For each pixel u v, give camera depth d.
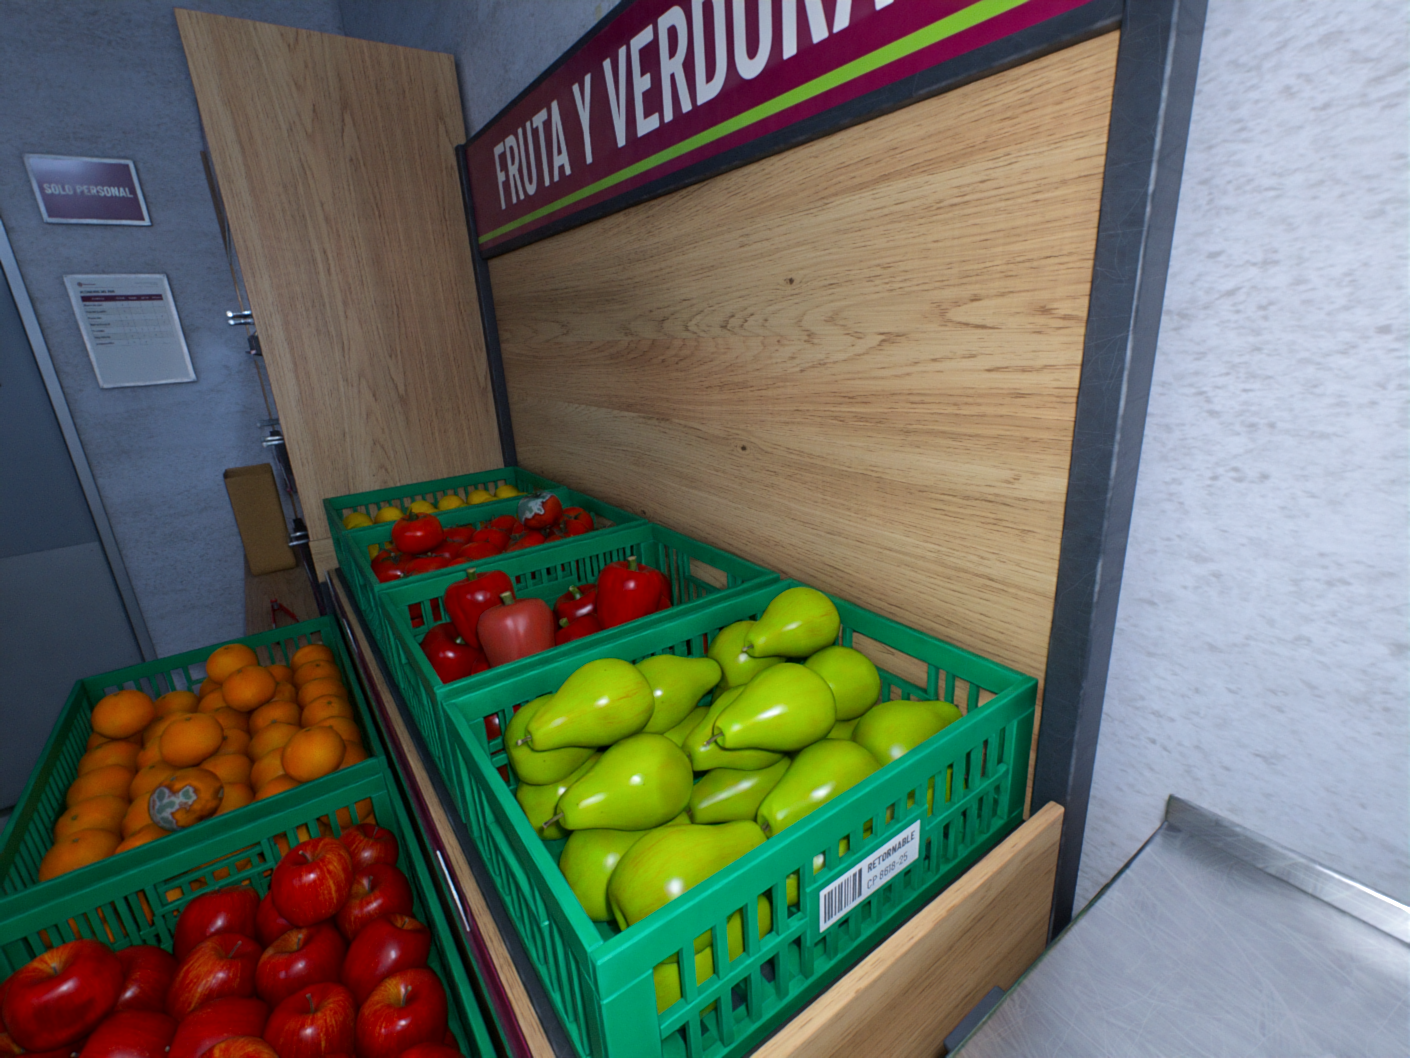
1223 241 0.397
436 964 0.767
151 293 1.935
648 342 0.921
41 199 1.767
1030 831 0.488
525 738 0.487
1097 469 0.438
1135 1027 0.309
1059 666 0.492
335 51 1.213
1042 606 0.518
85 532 1.997
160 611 2.123
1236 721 0.448
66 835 0.839
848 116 0.549
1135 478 0.451
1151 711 0.493
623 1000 0.326
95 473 1.959
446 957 0.596
